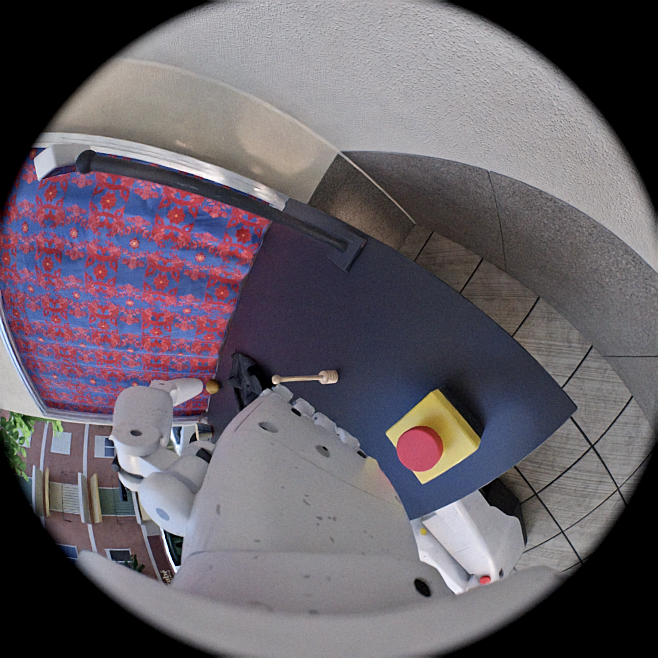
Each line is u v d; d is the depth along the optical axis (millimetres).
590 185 89
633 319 124
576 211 146
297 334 420
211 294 659
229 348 754
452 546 361
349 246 322
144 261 479
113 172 102
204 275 629
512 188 246
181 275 575
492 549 279
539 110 70
